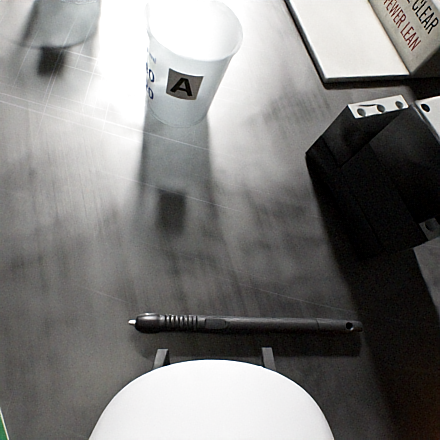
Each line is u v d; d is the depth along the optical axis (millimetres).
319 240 220
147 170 211
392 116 204
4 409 151
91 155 206
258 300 196
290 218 222
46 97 214
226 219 211
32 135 202
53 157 200
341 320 194
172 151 220
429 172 164
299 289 204
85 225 189
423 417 192
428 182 166
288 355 188
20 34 227
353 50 292
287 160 239
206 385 99
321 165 231
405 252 232
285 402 98
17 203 186
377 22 315
